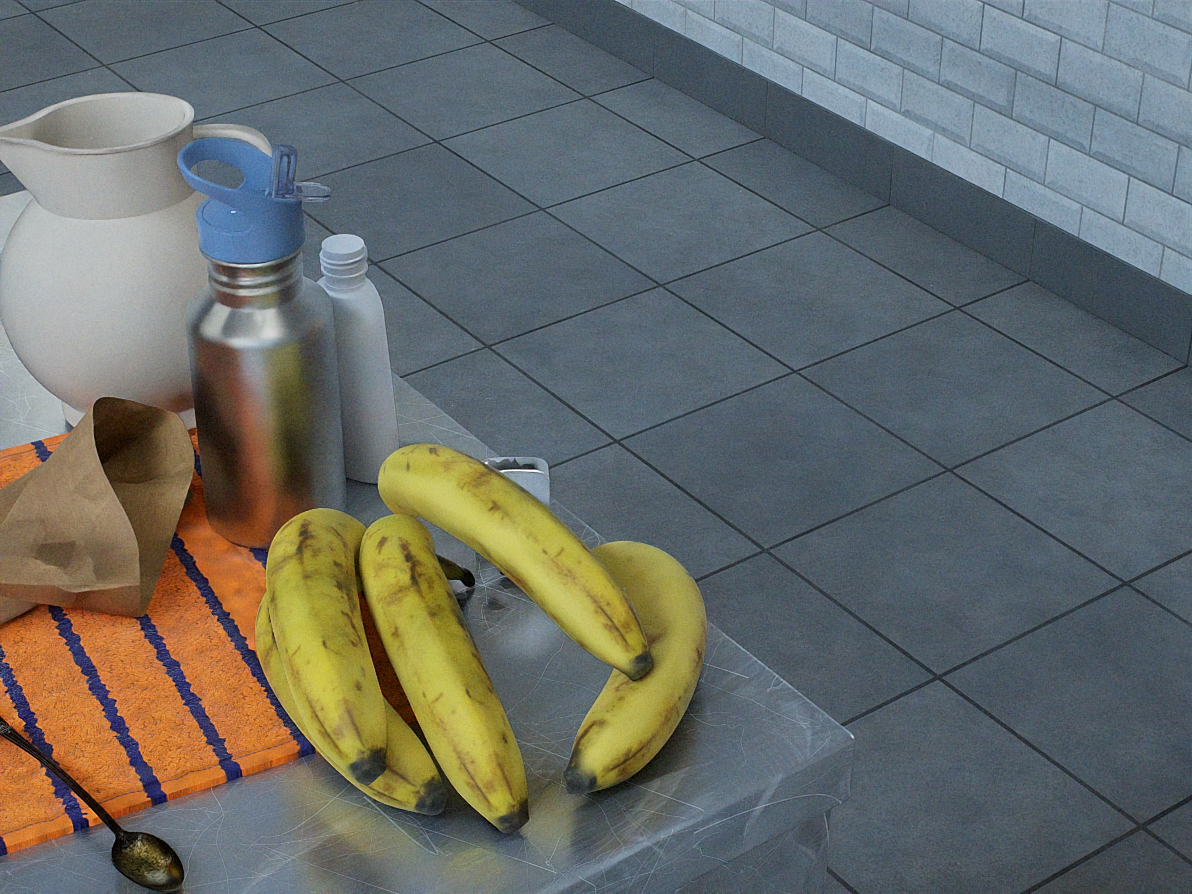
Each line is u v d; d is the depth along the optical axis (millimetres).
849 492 2824
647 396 3017
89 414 1137
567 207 3485
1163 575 2677
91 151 1157
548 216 3460
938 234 3411
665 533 2748
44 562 1097
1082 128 3115
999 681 2508
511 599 1125
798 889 1087
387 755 980
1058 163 3175
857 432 2942
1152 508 2795
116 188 1169
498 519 1021
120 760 1016
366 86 3870
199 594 1122
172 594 1122
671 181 3562
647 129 3725
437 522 1055
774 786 1016
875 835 2299
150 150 1169
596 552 1116
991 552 2716
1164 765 2390
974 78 3259
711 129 3725
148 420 1183
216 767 1012
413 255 3352
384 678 1066
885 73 3415
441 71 3924
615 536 2743
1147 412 2984
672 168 3601
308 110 3787
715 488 2831
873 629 2588
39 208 1197
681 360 3096
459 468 1042
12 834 975
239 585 1128
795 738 1036
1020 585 2659
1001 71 3209
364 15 4138
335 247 1151
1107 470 2867
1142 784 2364
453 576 1121
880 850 2280
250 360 1089
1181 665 2533
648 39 3878
